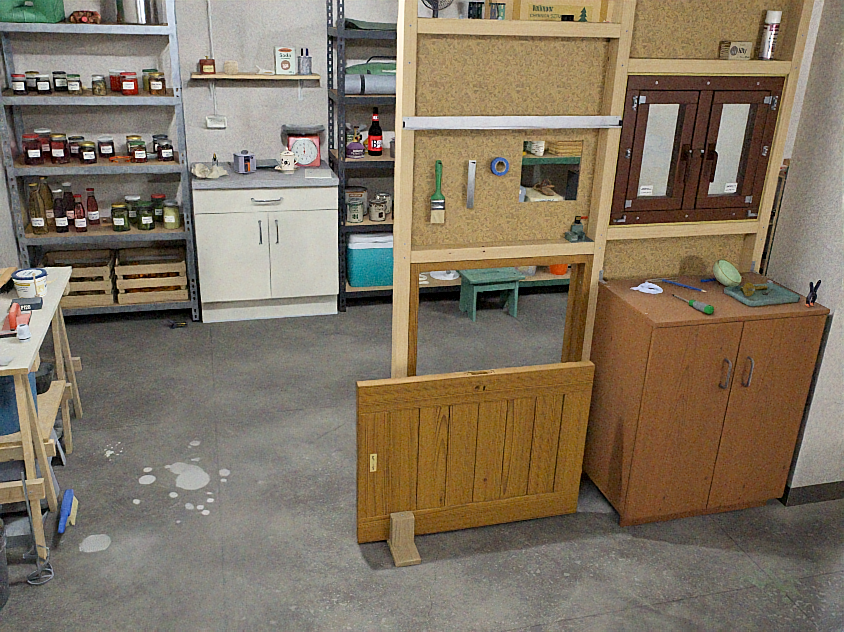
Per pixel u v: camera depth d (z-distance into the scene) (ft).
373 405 8.579
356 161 14.976
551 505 9.772
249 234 14.685
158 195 15.089
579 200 9.553
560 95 8.988
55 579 8.610
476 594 8.607
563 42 8.765
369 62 15.710
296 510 9.892
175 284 15.057
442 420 8.907
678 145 9.404
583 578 8.901
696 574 9.025
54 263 15.409
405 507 9.232
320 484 10.429
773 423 9.551
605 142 9.142
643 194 9.545
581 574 8.962
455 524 9.495
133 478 10.417
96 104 13.452
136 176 15.388
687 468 9.465
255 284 15.079
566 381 9.121
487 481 9.399
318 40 15.307
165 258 16.133
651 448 9.198
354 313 16.018
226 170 14.425
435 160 8.897
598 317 9.822
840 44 8.893
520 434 9.262
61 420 11.716
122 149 15.137
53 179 15.022
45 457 9.325
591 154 9.364
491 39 8.547
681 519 9.978
